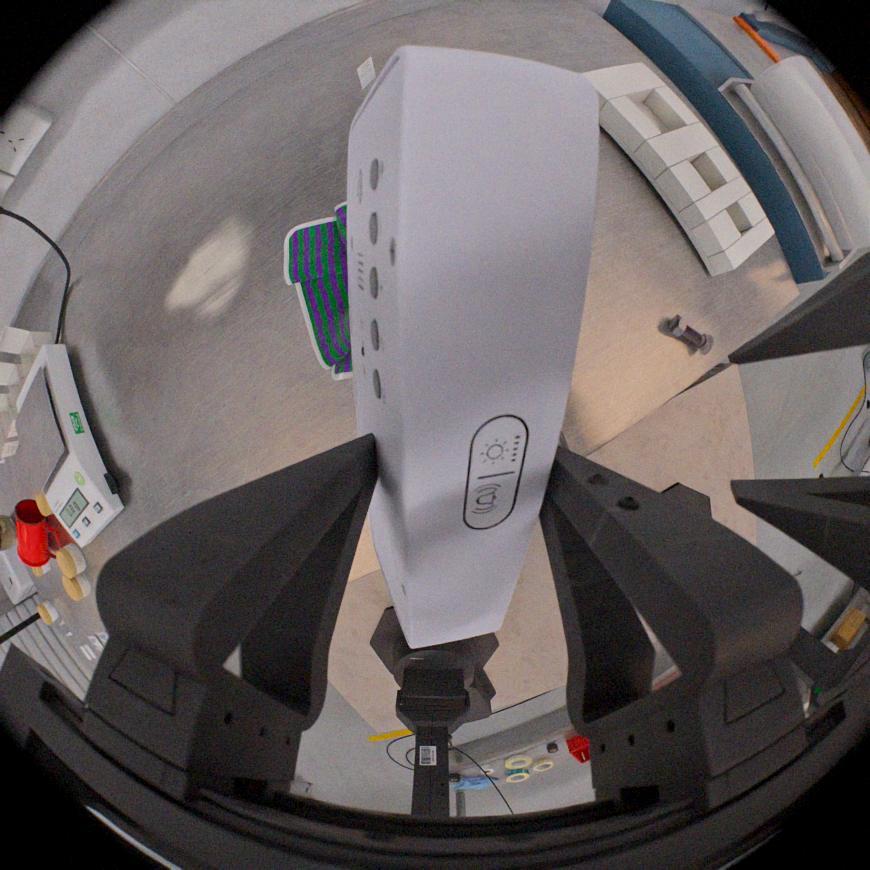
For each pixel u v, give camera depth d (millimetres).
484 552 84
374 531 138
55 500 318
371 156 56
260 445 365
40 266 279
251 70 274
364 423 109
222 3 137
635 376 353
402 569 89
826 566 1232
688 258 333
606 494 60
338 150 320
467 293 51
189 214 328
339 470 70
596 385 355
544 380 63
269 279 341
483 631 110
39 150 129
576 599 65
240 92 300
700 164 288
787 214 297
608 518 53
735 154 320
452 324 53
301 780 1448
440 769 271
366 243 69
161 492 375
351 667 544
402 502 70
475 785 1112
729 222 277
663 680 1059
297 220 333
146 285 339
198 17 138
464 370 58
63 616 430
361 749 1353
